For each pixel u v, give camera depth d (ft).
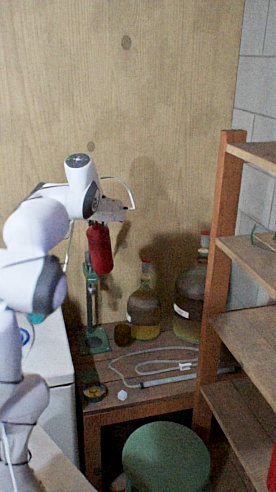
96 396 5.361
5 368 2.596
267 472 3.923
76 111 5.386
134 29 5.155
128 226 6.240
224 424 4.424
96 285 6.524
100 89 5.347
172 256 6.645
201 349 4.787
